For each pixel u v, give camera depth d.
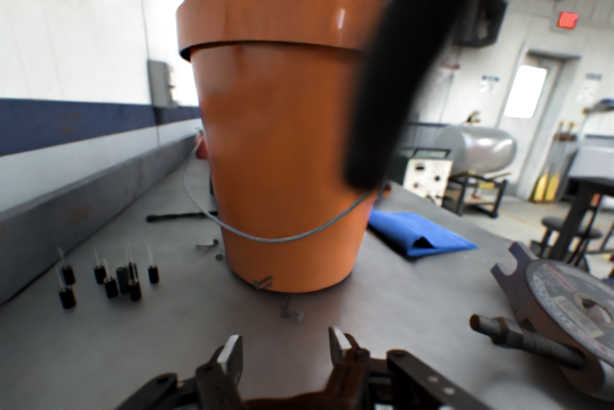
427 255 0.391
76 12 0.381
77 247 0.342
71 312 0.240
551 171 3.939
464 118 3.333
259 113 0.200
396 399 0.110
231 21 0.171
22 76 0.292
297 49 0.177
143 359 0.202
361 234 0.298
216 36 0.179
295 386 0.191
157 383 0.106
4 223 0.242
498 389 0.200
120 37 0.509
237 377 0.140
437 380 0.095
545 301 0.224
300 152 0.209
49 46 0.331
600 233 1.890
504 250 0.423
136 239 0.374
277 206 0.233
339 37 0.167
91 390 0.178
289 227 0.242
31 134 0.304
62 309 0.243
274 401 0.092
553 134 3.654
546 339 0.205
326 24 0.164
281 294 0.285
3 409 0.164
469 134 2.728
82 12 0.395
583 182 1.331
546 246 2.289
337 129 0.206
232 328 0.236
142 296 0.267
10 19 0.277
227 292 0.282
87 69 0.407
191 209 0.497
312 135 0.204
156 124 0.707
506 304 0.296
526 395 0.197
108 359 0.200
